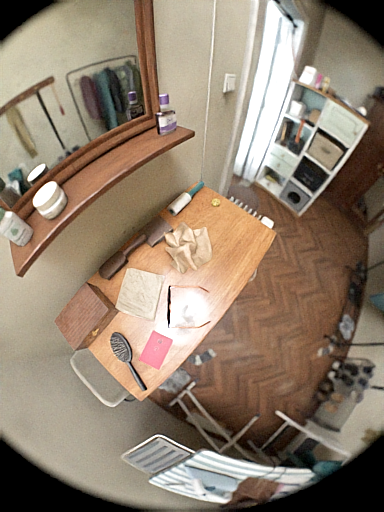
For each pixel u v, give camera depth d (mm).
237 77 443
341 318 1114
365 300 1162
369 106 605
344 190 1614
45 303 400
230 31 221
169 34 169
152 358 413
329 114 725
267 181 1946
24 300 309
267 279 1431
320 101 856
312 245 1605
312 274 1439
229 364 1079
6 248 212
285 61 627
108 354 408
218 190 1170
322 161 1091
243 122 729
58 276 411
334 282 1380
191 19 144
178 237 593
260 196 1922
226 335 1203
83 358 729
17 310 289
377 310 875
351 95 831
